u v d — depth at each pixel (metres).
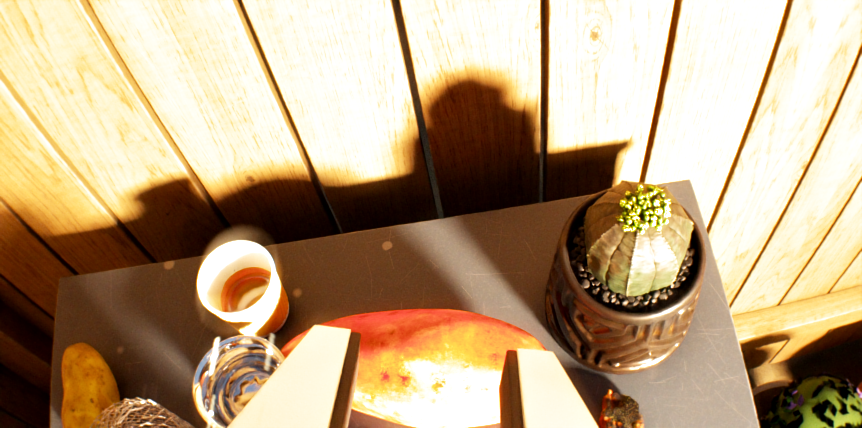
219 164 0.630
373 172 0.670
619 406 0.511
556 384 0.130
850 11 0.533
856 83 0.623
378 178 0.679
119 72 0.512
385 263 0.603
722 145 0.696
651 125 0.677
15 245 0.698
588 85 0.597
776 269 0.995
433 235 0.611
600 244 0.446
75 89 0.518
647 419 0.517
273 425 0.111
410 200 0.718
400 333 0.481
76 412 0.513
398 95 0.582
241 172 0.644
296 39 0.514
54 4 0.440
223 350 0.525
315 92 0.566
